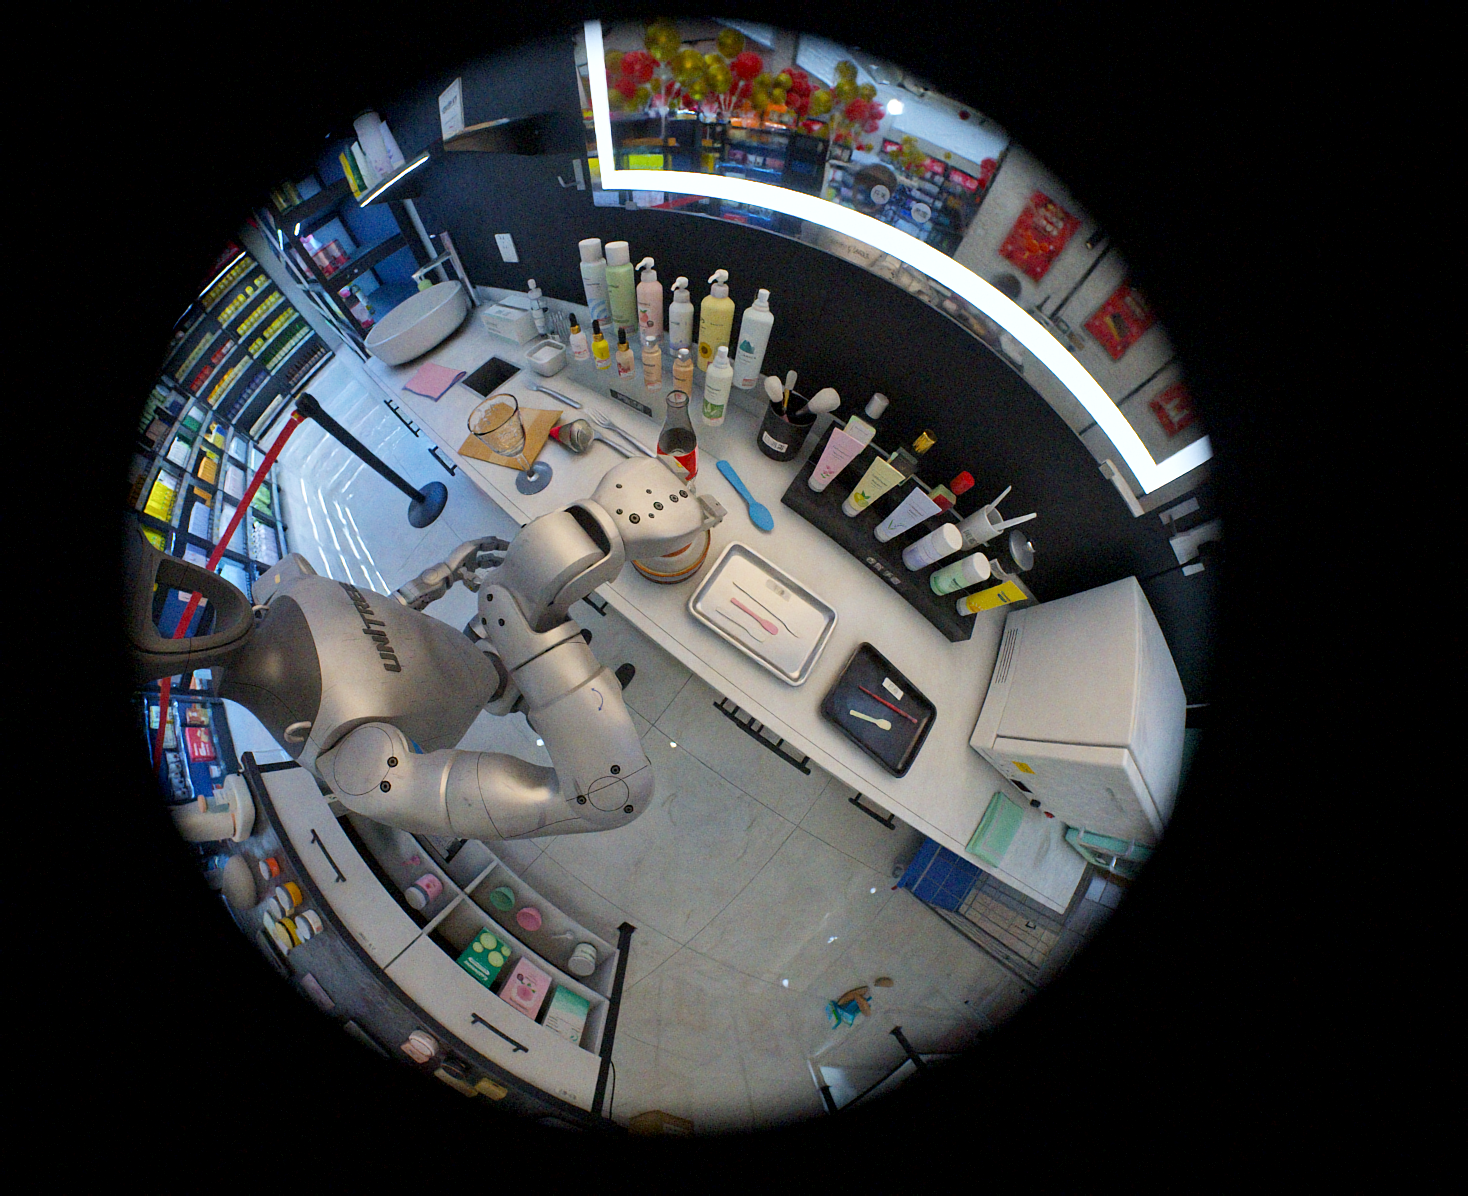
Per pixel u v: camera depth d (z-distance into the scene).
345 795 0.110
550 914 0.750
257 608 0.137
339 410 1.870
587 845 0.995
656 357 0.433
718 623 0.429
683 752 1.125
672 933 0.857
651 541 0.212
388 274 0.881
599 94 0.130
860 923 0.819
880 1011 0.559
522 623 0.174
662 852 0.992
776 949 0.807
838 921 0.837
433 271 0.727
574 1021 0.372
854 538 0.429
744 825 1.026
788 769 1.095
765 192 0.210
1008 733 0.288
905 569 0.409
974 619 0.383
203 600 0.538
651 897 0.921
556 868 0.953
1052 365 0.150
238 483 1.072
